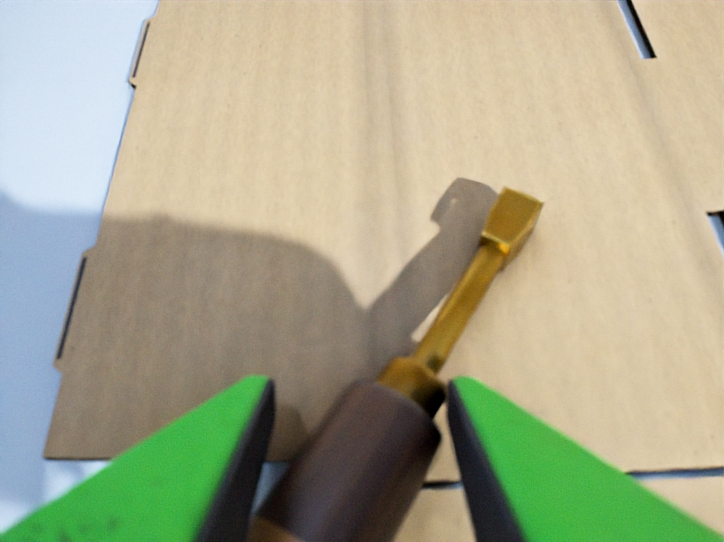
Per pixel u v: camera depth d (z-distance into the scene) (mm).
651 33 181
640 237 141
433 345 115
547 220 145
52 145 172
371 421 99
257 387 107
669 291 133
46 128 176
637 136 159
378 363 128
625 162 154
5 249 153
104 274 143
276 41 187
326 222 148
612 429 118
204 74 180
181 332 134
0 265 150
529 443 84
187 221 151
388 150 160
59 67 190
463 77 174
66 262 149
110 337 134
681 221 144
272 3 198
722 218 146
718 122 160
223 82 178
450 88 172
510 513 68
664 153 155
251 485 89
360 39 186
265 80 177
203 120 170
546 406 121
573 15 187
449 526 110
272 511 92
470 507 88
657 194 148
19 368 134
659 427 118
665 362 125
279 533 88
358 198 152
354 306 135
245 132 166
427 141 161
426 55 180
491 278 127
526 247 142
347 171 157
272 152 162
